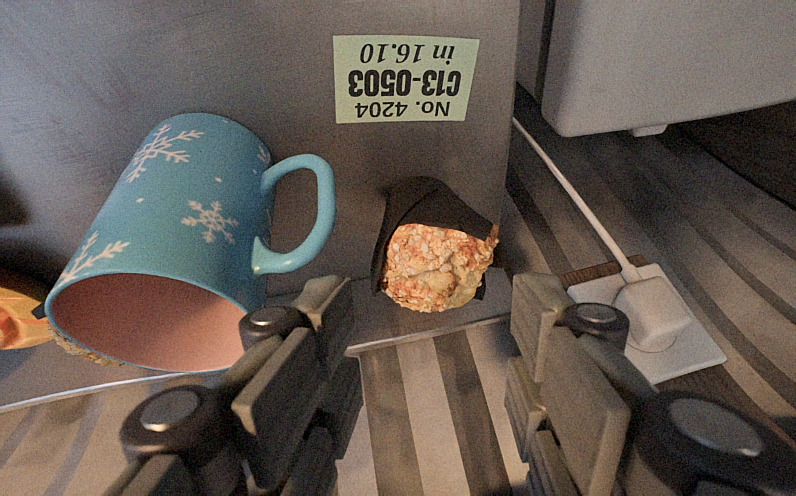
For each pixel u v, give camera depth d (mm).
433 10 175
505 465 284
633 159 514
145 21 152
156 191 143
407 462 293
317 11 166
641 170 490
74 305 141
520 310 96
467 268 212
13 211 215
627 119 316
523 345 89
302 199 259
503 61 203
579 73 275
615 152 526
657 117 319
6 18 145
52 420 336
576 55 265
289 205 261
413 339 303
